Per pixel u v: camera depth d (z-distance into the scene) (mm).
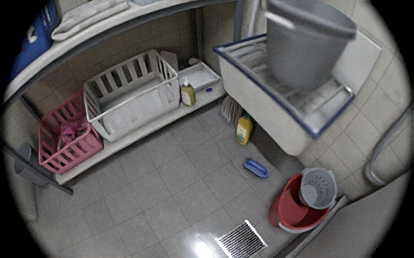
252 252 802
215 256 803
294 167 1072
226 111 1209
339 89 541
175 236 868
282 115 547
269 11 402
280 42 432
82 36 451
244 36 968
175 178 1060
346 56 500
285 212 916
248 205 959
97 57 982
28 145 877
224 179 1052
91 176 1054
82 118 1127
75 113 1075
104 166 1098
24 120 835
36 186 965
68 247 747
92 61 978
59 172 853
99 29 475
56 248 719
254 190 1007
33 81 422
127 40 1033
